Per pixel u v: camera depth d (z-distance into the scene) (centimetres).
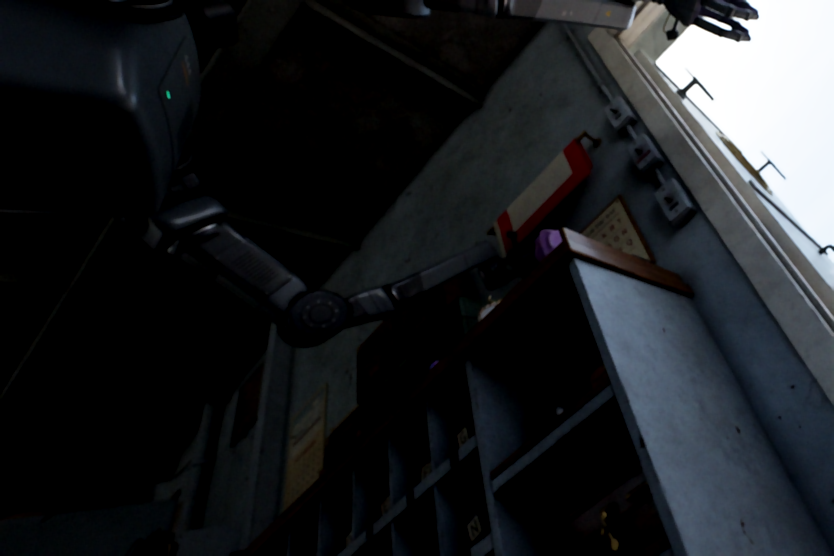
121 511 216.8
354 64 166.3
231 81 143.3
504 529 63.6
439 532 69.8
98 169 59.7
